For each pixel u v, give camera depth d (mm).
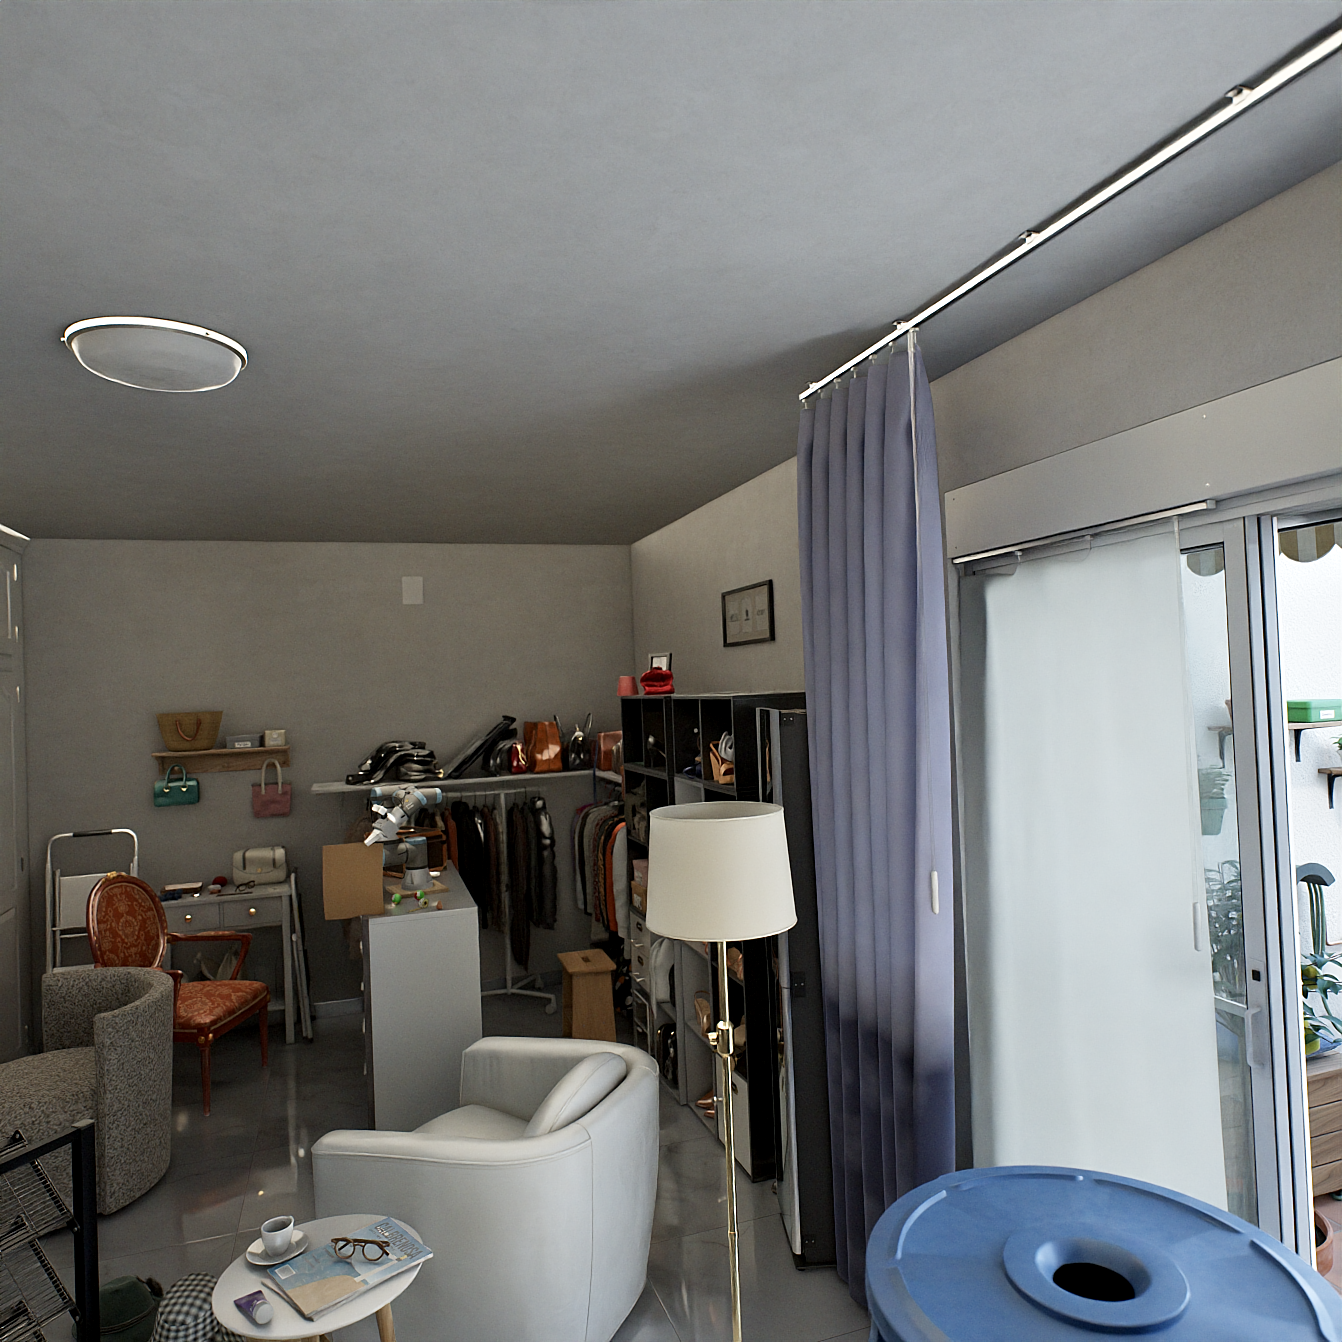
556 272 2061
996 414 2651
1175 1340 1331
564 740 5618
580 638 5949
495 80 1406
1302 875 3630
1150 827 2182
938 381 2903
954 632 2888
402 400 2912
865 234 1941
